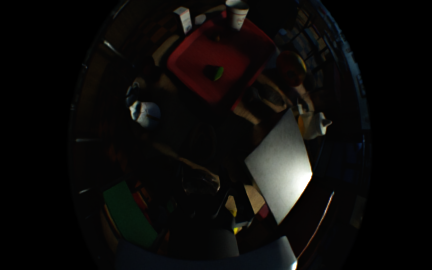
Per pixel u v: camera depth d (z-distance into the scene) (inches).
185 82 10.62
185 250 2.06
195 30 10.29
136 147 39.66
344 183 16.25
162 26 36.86
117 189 12.26
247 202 4.89
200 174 10.24
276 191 5.36
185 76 11.11
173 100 11.40
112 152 38.56
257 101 11.82
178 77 10.55
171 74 11.23
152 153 11.50
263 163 5.26
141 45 36.64
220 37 11.15
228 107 11.17
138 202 22.54
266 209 24.07
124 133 38.88
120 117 38.26
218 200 4.60
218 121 11.72
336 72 25.19
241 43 11.32
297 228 14.22
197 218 3.92
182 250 2.06
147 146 11.43
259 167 5.26
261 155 5.24
